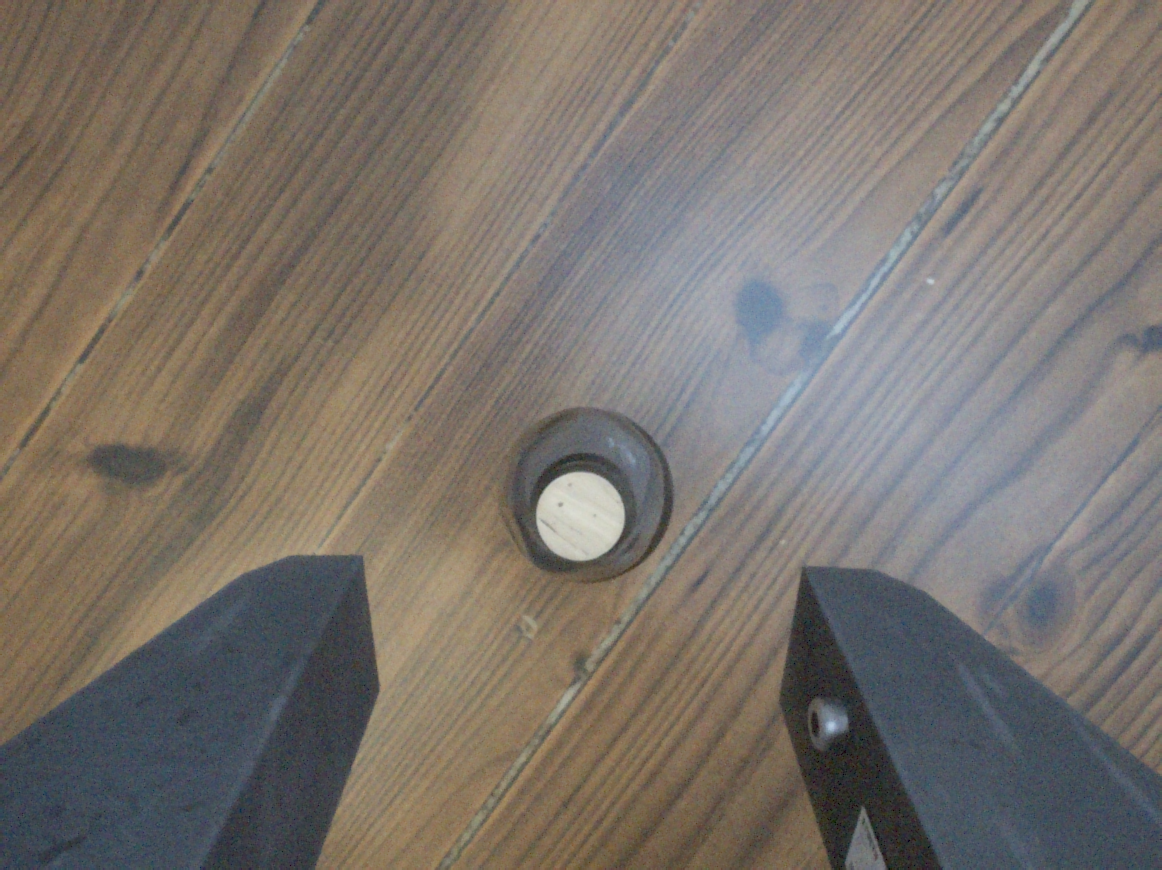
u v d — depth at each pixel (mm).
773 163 219
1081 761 72
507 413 225
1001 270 218
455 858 231
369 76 222
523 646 228
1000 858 62
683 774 227
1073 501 220
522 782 229
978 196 218
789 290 221
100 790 67
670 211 221
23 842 62
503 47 221
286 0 222
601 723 228
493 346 224
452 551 227
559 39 220
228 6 223
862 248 219
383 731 230
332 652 90
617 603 226
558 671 227
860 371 221
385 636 229
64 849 62
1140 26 214
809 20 217
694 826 228
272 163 224
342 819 232
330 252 225
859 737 79
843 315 220
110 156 226
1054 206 217
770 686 225
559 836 230
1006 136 217
